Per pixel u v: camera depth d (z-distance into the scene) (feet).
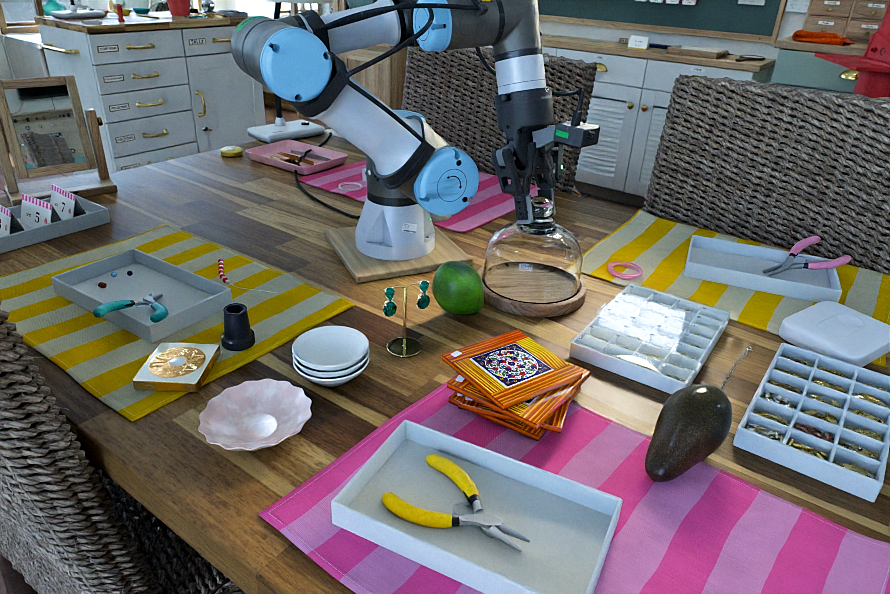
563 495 1.865
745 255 3.491
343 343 2.433
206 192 4.117
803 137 3.615
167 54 8.670
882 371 2.563
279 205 3.959
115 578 2.170
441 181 2.705
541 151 2.823
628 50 10.489
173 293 2.873
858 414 2.235
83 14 8.394
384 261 3.209
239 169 4.570
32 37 13.356
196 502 1.822
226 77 9.526
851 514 1.878
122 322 2.598
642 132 10.828
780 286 3.104
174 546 2.803
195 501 1.825
